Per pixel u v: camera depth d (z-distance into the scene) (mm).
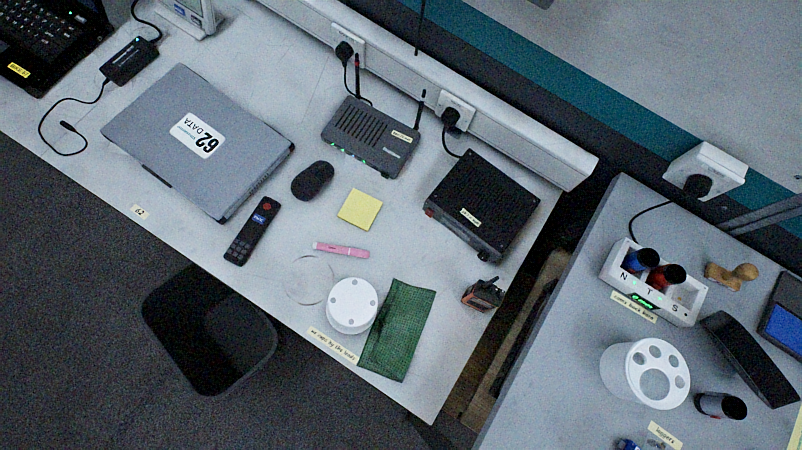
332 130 968
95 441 1406
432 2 790
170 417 1446
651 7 583
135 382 1467
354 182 972
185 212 913
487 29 770
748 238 833
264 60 1045
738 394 750
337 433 1479
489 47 801
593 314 768
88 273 1559
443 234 955
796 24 510
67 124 935
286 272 896
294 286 889
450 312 904
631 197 847
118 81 967
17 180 1635
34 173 1649
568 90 780
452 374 866
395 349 868
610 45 662
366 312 796
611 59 680
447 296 913
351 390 1525
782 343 773
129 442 1414
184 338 1318
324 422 1486
